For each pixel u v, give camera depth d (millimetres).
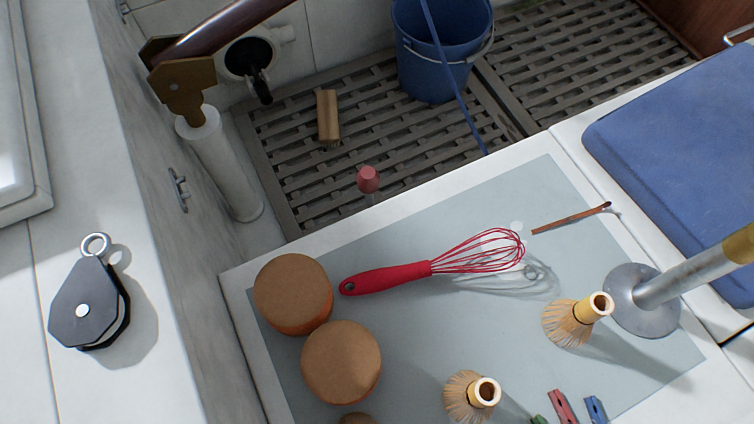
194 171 833
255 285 538
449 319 590
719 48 1224
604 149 667
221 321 533
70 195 429
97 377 355
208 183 955
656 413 540
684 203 611
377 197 1092
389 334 581
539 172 691
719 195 615
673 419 537
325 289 536
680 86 703
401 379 556
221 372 440
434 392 550
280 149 1157
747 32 1141
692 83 706
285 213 1064
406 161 1144
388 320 589
